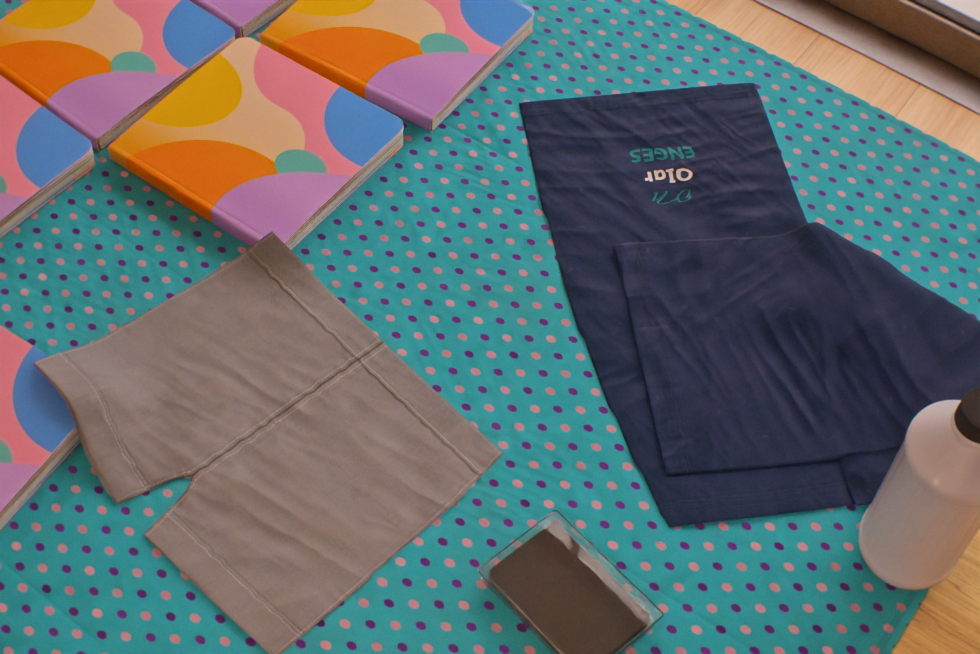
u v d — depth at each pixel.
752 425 0.953
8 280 1.015
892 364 0.975
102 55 1.137
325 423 0.947
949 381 0.968
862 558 0.897
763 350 0.991
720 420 0.955
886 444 0.944
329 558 0.885
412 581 0.880
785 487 0.927
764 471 0.934
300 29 1.164
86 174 1.080
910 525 0.818
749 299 1.018
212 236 1.046
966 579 0.891
